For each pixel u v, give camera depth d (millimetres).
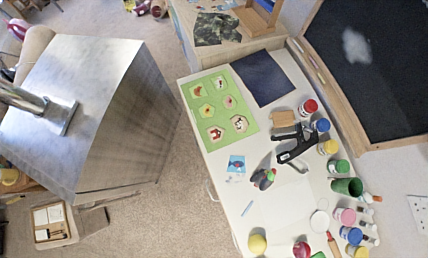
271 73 636
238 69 644
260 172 487
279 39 642
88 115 471
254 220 483
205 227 1099
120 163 631
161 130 1006
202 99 597
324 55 502
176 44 1590
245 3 671
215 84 615
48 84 518
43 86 516
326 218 465
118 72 516
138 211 1132
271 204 496
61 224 753
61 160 427
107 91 495
